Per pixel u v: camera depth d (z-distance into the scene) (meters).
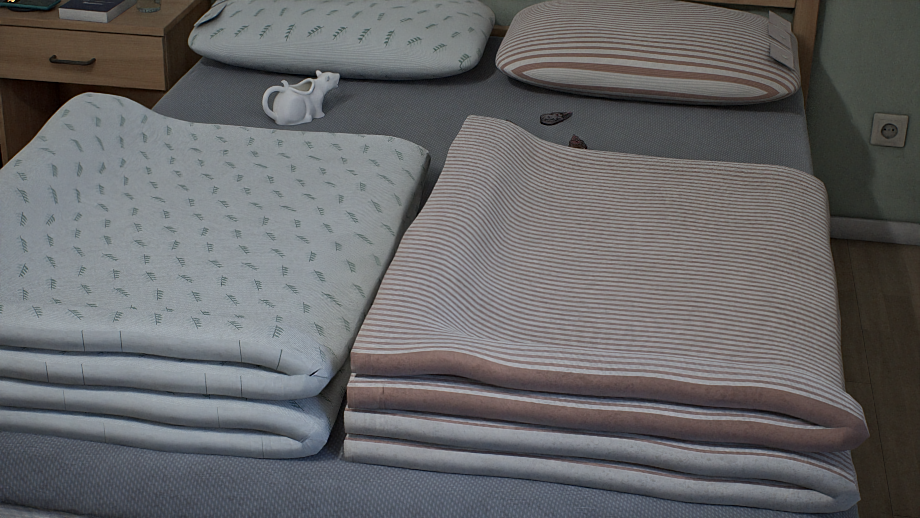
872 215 3.806
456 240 2.276
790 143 3.107
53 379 2.006
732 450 1.922
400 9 3.348
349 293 2.275
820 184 2.677
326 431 2.007
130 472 1.992
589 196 2.581
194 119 3.124
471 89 3.331
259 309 2.190
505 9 3.720
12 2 3.531
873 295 3.560
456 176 2.471
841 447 1.894
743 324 2.184
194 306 2.194
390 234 2.477
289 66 3.314
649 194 2.593
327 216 2.481
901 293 3.572
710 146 3.064
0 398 2.030
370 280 2.328
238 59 3.318
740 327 2.176
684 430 1.919
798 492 1.921
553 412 1.933
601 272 2.324
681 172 2.680
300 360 1.961
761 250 2.407
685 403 1.940
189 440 2.011
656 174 2.672
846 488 1.910
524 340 2.123
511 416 1.951
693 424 1.912
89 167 2.564
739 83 3.166
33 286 2.223
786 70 3.195
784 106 3.294
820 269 2.387
